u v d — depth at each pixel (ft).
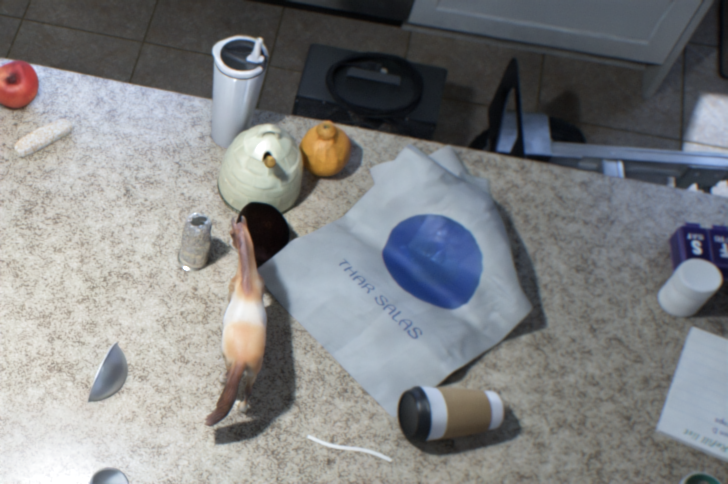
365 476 4.366
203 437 4.466
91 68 9.497
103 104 5.358
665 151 7.748
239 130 5.089
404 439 4.441
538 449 4.406
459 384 4.557
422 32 9.597
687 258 4.833
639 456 4.382
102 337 4.710
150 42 9.633
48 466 4.419
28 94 5.250
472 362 4.606
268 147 4.765
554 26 8.826
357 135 5.222
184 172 5.140
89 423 4.509
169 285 4.832
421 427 4.284
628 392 4.521
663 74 8.907
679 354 4.602
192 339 4.694
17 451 4.455
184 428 4.488
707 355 4.569
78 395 4.574
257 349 4.221
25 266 4.901
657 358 4.595
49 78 5.450
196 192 5.081
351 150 5.178
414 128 7.982
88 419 4.518
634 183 5.039
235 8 9.804
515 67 7.405
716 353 4.572
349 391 4.553
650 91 9.077
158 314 4.760
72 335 4.718
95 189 5.104
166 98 5.367
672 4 8.371
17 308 4.793
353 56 8.070
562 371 4.576
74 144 5.240
